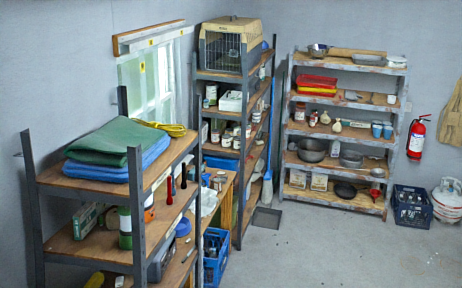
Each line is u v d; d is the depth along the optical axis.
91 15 1.731
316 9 3.709
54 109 1.574
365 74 3.805
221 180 2.683
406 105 3.812
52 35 1.520
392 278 3.074
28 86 1.436
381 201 3.883
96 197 1.394
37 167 1.529
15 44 1.365
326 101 3.501
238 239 3.219
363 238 3.498
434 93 3.725
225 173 2.961
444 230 3.695
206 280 2.916
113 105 1.974
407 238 3.542
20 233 1.509
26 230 1.532
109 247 1.534
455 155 3.871
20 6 1.369
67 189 1.409
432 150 3.904
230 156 2.997
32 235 1.565
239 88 3.218
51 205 1.633
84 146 1.429
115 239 1.577
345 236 3.507
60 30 1.557
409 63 3.686
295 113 3.812
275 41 3.829
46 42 1.494
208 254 3.088
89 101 1.783
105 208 1.746
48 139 1.564
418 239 3.541
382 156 4.035
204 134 3.086
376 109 3.426
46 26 1.486
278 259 3.184
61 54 1.577
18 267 1.538
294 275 3.032
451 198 3.674
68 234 1.600
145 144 1.592
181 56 2.731
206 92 3.033
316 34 3.783
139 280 1.468
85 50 1.716
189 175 2.788
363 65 3.375
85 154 1.473
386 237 3.534
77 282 1.890
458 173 3.922
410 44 3.631
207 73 2.820
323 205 3.939
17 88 1.393
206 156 3.099
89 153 1.480
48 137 1.562
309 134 3.638
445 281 3.097
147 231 1.628
